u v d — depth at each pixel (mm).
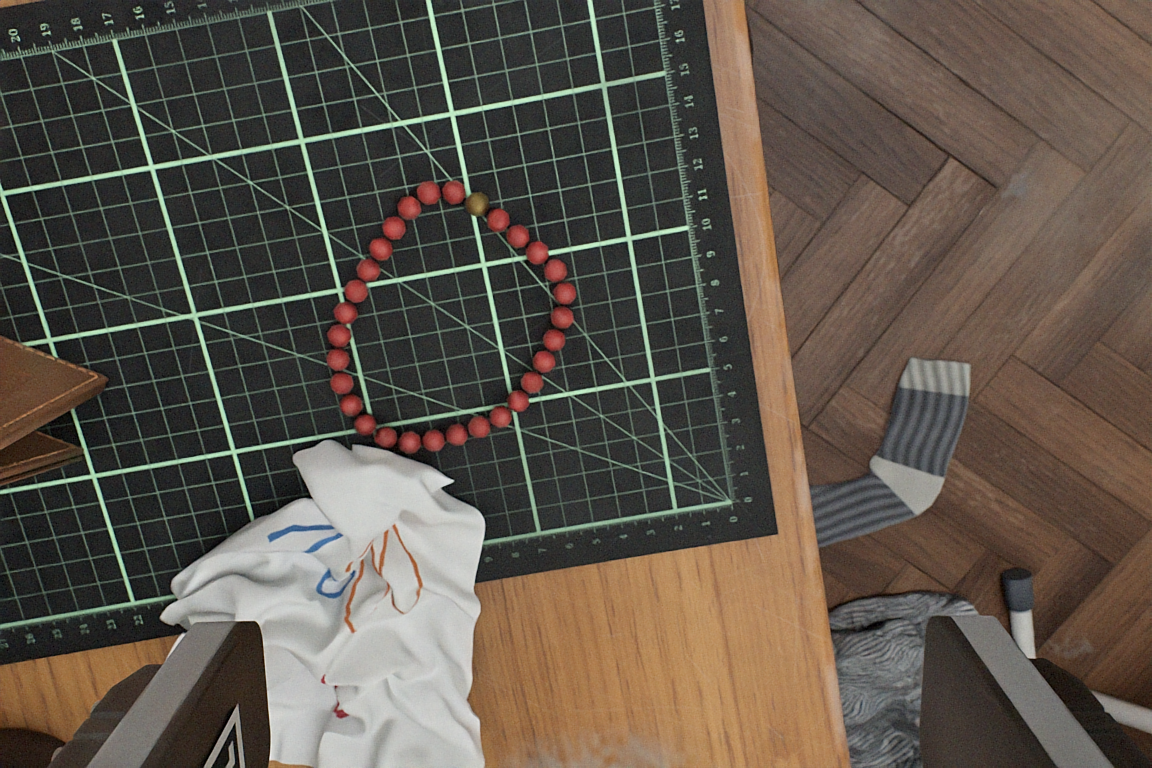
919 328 1298
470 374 385
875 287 1285
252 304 380
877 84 1226
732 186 370
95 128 365
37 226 374
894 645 1323
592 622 413
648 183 367
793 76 1225
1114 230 1265
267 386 387
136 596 409
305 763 424
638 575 407
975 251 1273
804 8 1207
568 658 417
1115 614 1389
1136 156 1244
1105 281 1280
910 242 1271
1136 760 111
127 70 360
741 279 378
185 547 404
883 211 1262
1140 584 1378
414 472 380
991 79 1224
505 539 402
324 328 382
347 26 356
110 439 393
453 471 395
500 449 393
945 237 1269
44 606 410
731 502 397
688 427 389
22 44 359
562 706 422
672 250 373
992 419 1325
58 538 403
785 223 1267
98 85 362
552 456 393
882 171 1251
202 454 394
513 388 386
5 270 378
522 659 417
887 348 1304
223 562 393
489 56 357
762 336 383
